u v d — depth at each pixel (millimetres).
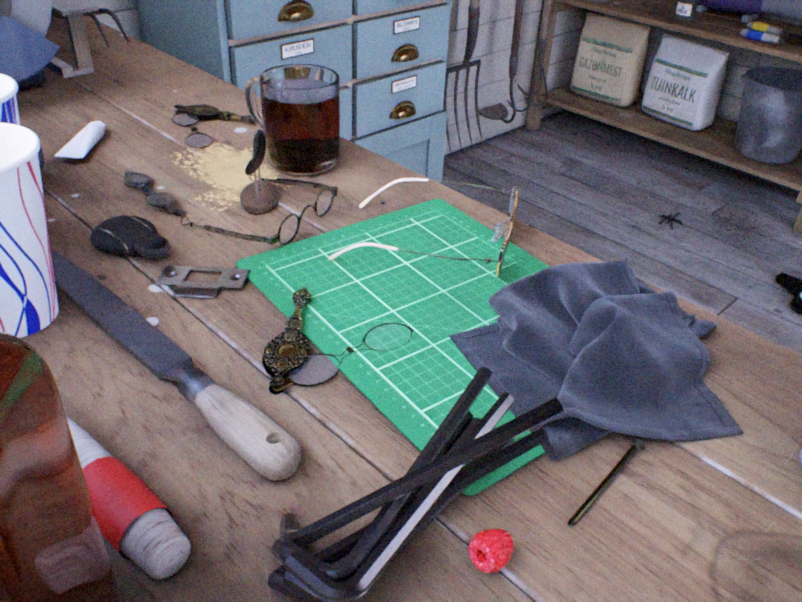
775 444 468
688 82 2781
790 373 527
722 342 554
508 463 441
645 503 425
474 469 399
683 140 2772
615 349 481
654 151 3082
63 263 597
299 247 636
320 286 588
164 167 762
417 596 370
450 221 684
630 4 2819
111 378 494
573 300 536
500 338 540
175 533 366
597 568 388
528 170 2878
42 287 518
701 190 2793
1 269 486
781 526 416
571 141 3134
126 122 856
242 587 371
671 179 2862
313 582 337
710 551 400
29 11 829
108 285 583
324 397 488
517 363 517
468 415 459
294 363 501
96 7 856
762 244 2470
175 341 529
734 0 2652
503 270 618
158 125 851
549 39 2995
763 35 2436
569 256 648
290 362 500
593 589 378
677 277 2279
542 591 376
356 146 825
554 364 497
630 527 411
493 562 371
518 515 415
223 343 529
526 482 435
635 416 469
